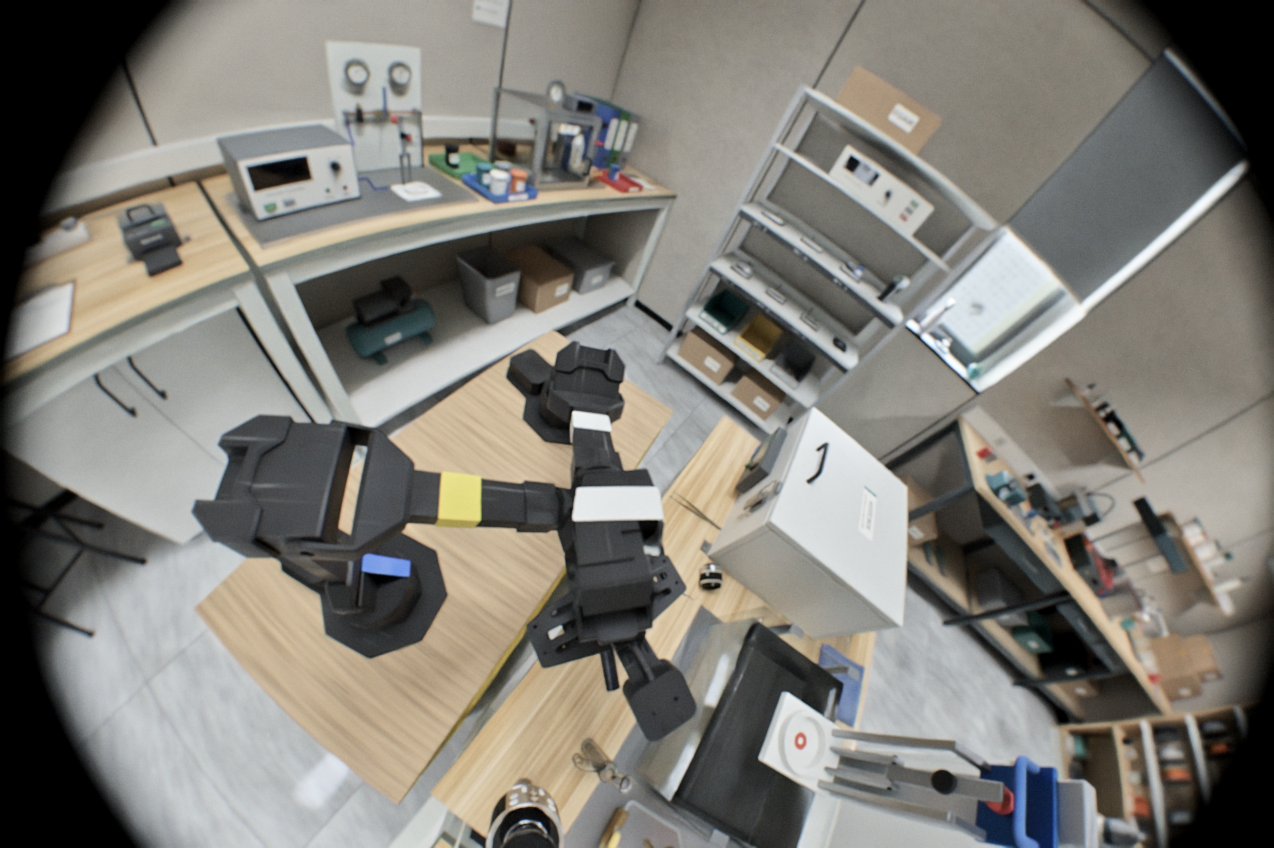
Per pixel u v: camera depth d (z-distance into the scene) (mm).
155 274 400
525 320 1791
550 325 1844
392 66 670
